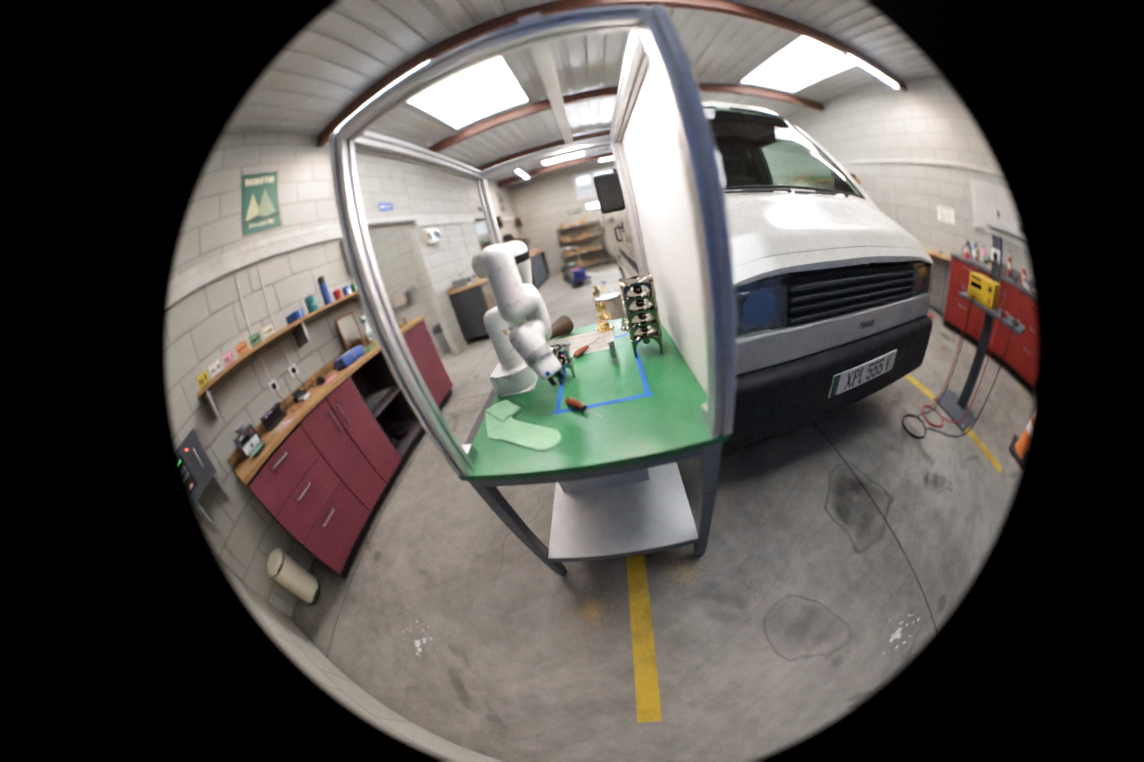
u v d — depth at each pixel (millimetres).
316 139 987
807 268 700
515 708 305
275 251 892
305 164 979
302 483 715
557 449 611
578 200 7585
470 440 701
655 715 272
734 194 1036
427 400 501
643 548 784
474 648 552
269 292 892
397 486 1491
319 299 1450
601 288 5352
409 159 491
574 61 1820
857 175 2442
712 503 666
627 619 683
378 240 3415
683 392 700
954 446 526
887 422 1000
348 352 1458
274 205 774
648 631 619
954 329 1180
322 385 1176
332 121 963
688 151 305
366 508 1126
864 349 774
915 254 631
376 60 667
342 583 661
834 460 1005
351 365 1404
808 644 331
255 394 720
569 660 535
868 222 761
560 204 7674
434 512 1279
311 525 651
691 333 705
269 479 494
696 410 625
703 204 339
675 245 651
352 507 1016
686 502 916
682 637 565
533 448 622
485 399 2426
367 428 1381
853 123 1897
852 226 733
